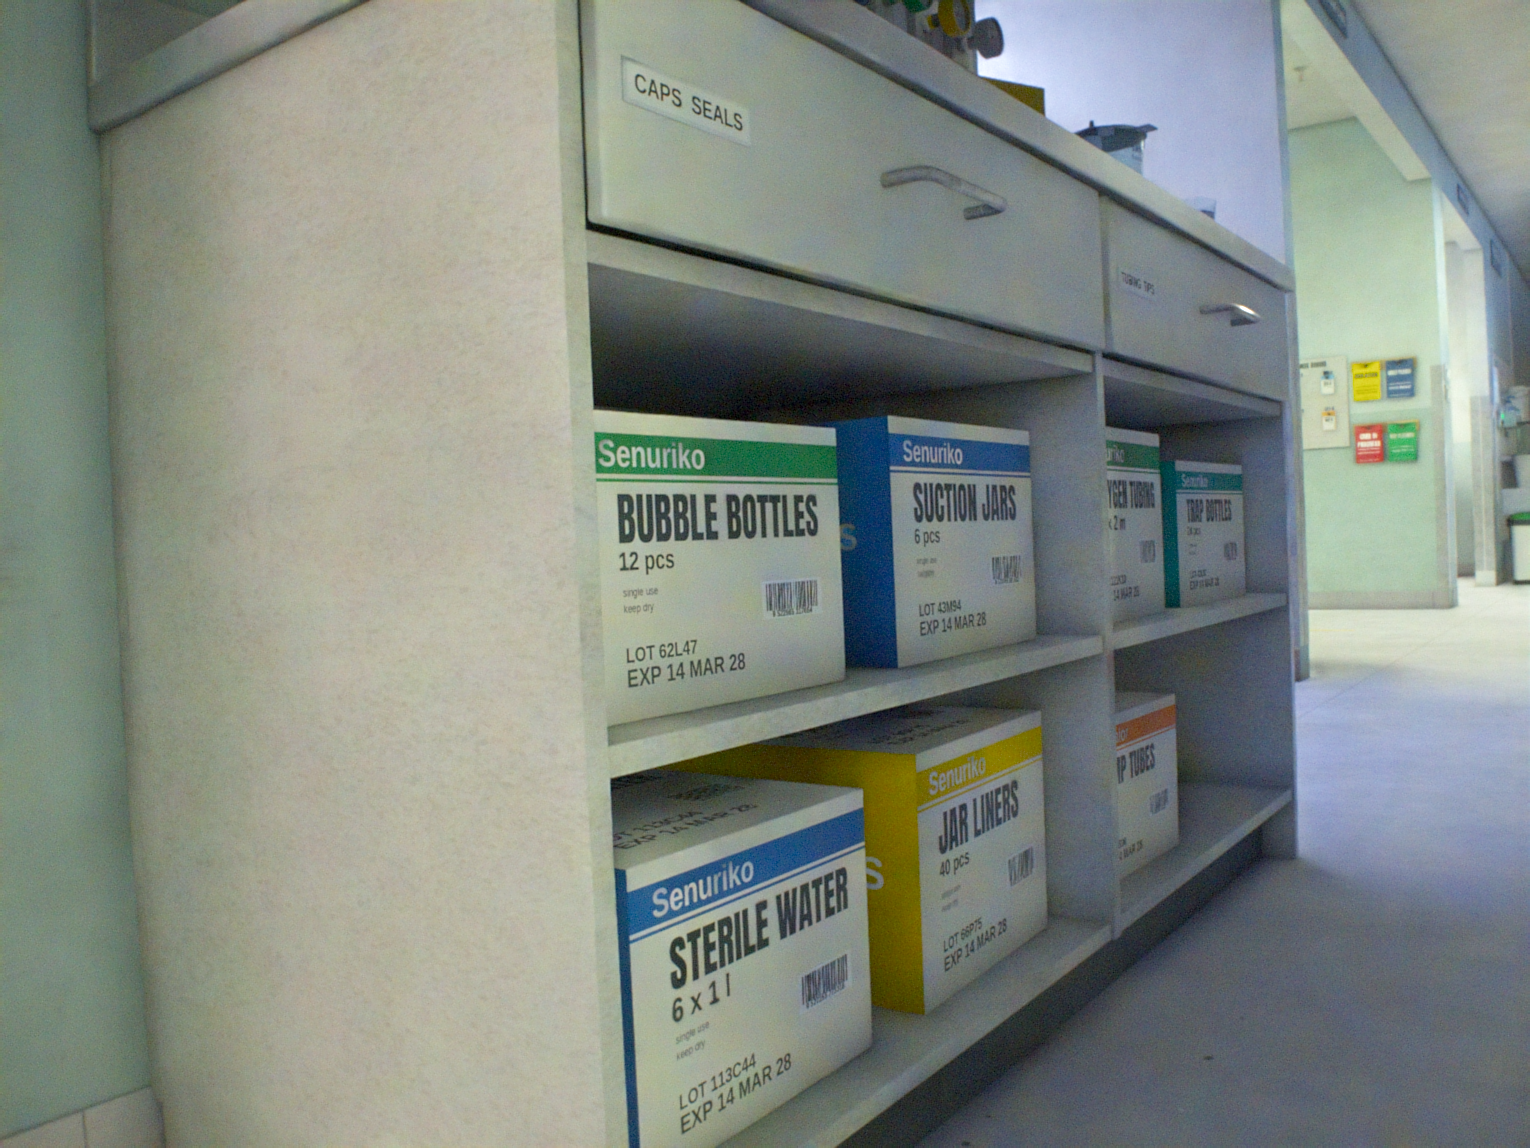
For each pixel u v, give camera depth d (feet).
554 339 2.190
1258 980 4.516
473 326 2.312
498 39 2.245
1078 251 3.923
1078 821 4.223
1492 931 4.878
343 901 2.627
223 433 2.821
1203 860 4.974
